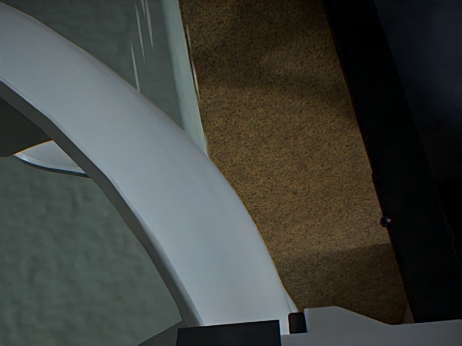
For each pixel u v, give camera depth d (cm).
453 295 95.5
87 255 40.3
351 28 115.4
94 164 9.6
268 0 154.7
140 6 46.7
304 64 166.4
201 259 10.8
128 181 9.9
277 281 14.6
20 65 10.0
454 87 146.0
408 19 134.5
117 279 39.5
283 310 14.3
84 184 42.2
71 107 10.1
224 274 11.6
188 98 45.2
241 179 188.4
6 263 40.9
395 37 136.9
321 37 162.0
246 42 161.1
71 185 42.3
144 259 39.7
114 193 9.7
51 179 42.6
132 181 10.0
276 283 14.4
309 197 195.0
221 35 159.4
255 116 175.1
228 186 14.4
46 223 41.5
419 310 96.4
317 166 187.8
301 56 164.9
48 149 18.8
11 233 41.6
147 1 46.8
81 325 38.7
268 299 13.6
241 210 14.3
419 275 97.9
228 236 12.8
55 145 19.1
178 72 44.4
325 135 181.1
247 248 13.6
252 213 197.1
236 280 12.1
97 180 9.7
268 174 188.1
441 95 147.0
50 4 48.0
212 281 10.8
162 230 10.0
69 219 41.4
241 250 13.2
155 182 10.6
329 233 205.3
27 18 12.1
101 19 46.8
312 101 173.7
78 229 41.1
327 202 196.9
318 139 181.8
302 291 221.6
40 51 10.8
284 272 214.8
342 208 199.0
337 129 180.1
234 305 11.4
